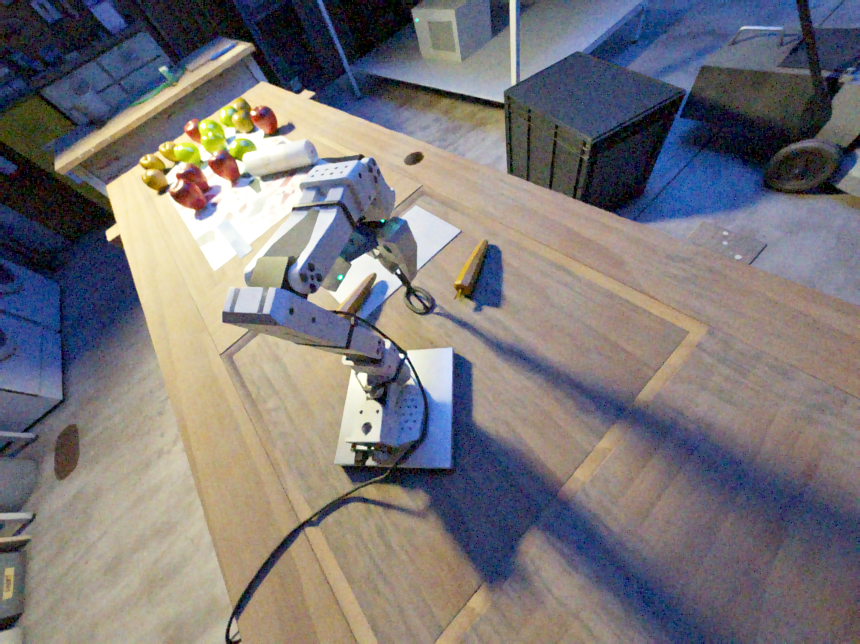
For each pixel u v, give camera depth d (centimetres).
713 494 28.2
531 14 207.2
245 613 33.4
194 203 81.8
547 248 46.9
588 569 27.9
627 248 43.0
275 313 17.5
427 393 39.5
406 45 239.2
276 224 71.5
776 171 117.4
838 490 26.2
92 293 223.8
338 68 302.7
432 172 63.8
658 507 28.7
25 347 176.0
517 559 29.8
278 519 37.4
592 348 38.5
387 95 256.6
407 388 39.0
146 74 220.1
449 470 35.9
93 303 216.5
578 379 37.1
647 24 205.2
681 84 166.9
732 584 25.2
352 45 299.5
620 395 35.1
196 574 107.7
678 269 39.6
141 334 184.2
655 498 29.1
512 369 39.8
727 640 23.9
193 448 45.7
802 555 25.0
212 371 52.4
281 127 98.7
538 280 45.4
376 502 36.3
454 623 29.1
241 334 55.0
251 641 32.0
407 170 66.6
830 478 26.7
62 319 216.9
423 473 36.5
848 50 101.4
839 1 166.3
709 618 24.6
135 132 127.3
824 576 24.1
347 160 26.2
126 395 161.6
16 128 201.0
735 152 135.6
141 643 101.6
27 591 121.5
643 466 30.5
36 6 200.9
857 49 100.5
